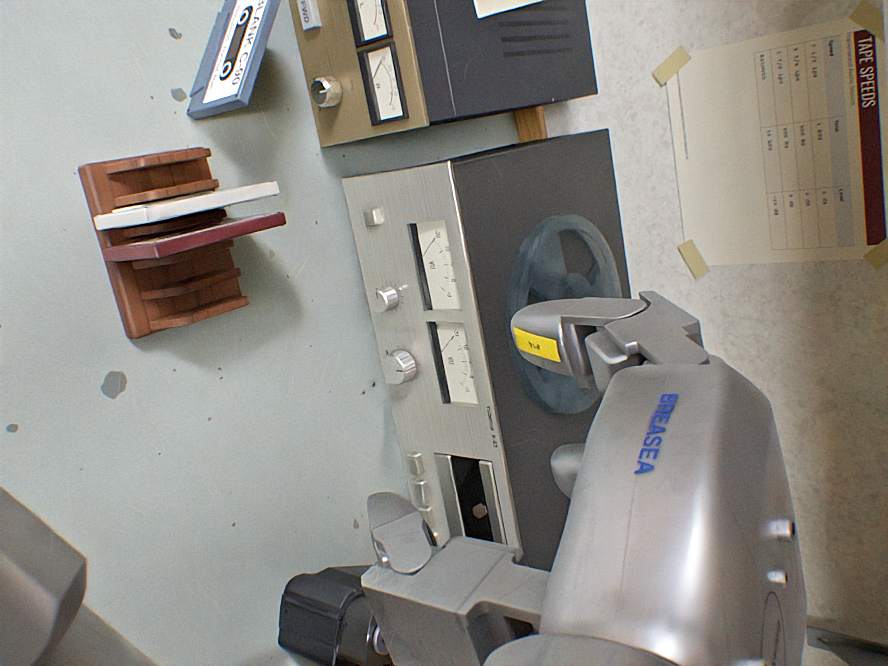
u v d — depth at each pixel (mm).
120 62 524
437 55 576
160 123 546
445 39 583
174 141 555
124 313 518
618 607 142
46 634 93
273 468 623
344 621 580
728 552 146
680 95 793
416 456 695
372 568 200
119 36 523
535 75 674
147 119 539
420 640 190
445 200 596
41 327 486
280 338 627
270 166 618
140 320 521
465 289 610
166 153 535
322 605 597
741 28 740
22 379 478
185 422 563
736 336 833
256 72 531
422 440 693
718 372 179
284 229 629
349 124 611
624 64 821
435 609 180
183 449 562
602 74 840
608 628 140
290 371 635
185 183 546
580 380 255
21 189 477
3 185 469
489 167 623
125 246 485
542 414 685
